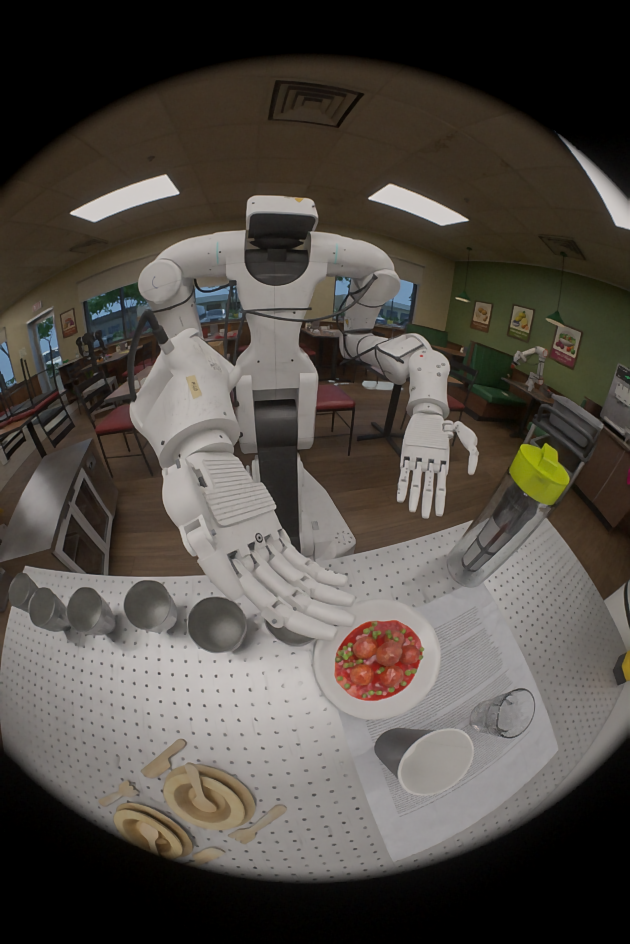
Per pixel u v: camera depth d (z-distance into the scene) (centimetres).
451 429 33.7
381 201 154.4
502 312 263.7
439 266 322.5
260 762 14.4
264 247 32.1
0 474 136.5
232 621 31.4
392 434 217.6
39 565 47.8
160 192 94.8
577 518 133.3
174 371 16.6
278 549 18.9
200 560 10.1
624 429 91.8
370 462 188.7
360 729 19.3
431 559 44.0
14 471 145.9
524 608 31.2
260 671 26.9
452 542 47.2
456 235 195.4
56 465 84.1
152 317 12.8
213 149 53.9
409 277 336.4
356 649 28.2
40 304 174.0
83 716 10.6
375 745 16.4
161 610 30.9
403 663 26.9
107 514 108.8
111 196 61.9
